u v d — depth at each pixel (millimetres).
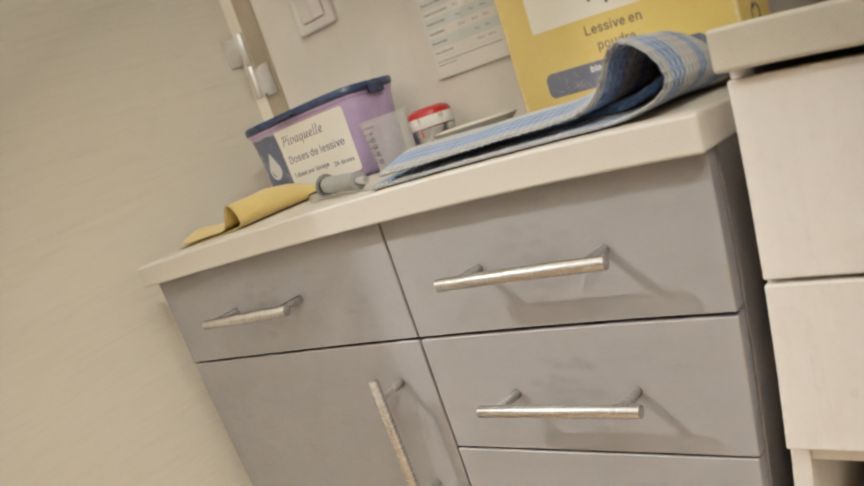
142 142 1021
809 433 539
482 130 623
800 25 385
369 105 955
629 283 587
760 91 429
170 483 1111
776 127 436
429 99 1016
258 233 779
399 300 744
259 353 932
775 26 393
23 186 900
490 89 955
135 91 1002
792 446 554
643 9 639
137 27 989
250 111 1154
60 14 900
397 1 952
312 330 847
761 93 429
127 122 1000
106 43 957
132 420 1056
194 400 1132
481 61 933
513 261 640
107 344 1017
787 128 432
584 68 706
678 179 516
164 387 1091
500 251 642
